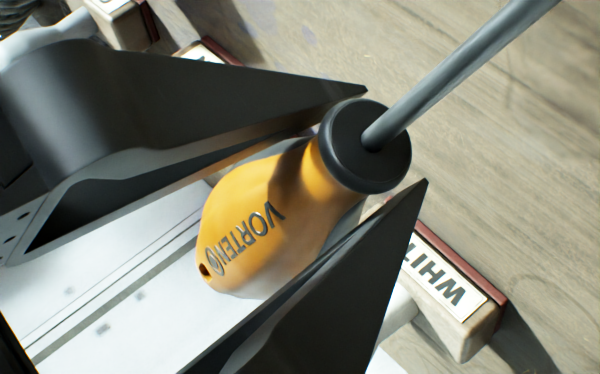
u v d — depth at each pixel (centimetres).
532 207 24.0
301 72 31.2
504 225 25.9
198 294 52.3
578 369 27.6
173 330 51.0
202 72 14.6
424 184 17.2
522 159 22.9
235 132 14.7
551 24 18.6
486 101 22.7
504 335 30.8
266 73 15.7
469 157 25.2
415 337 38.9
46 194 12.2
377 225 15.7
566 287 25.1
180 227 55.1
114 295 52.5
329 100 16.5
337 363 13.6
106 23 40.4
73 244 55.9
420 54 23.9
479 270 29.3
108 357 50.3
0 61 39.9
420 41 23.5
